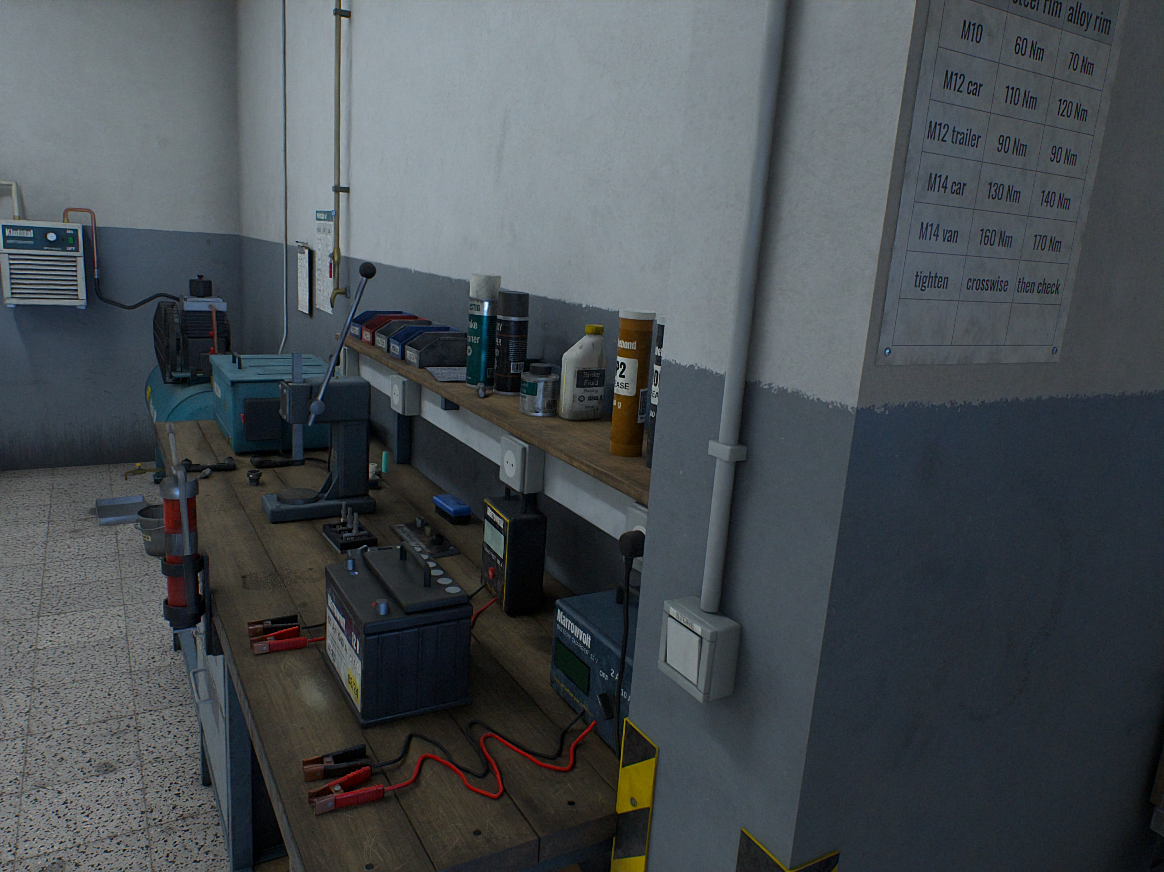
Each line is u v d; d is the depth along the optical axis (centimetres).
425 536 206.6
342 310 338.2
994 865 107.4
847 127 74.2
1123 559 106.0
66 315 512.6
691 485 96.4
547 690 142.9
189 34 511.3
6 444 512.4
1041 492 93.1
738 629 89.5
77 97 490.7
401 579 136.9
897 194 71.4
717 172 89.6
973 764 99.1
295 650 150.0
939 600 88.1
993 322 81.7
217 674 194.4
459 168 226.7
